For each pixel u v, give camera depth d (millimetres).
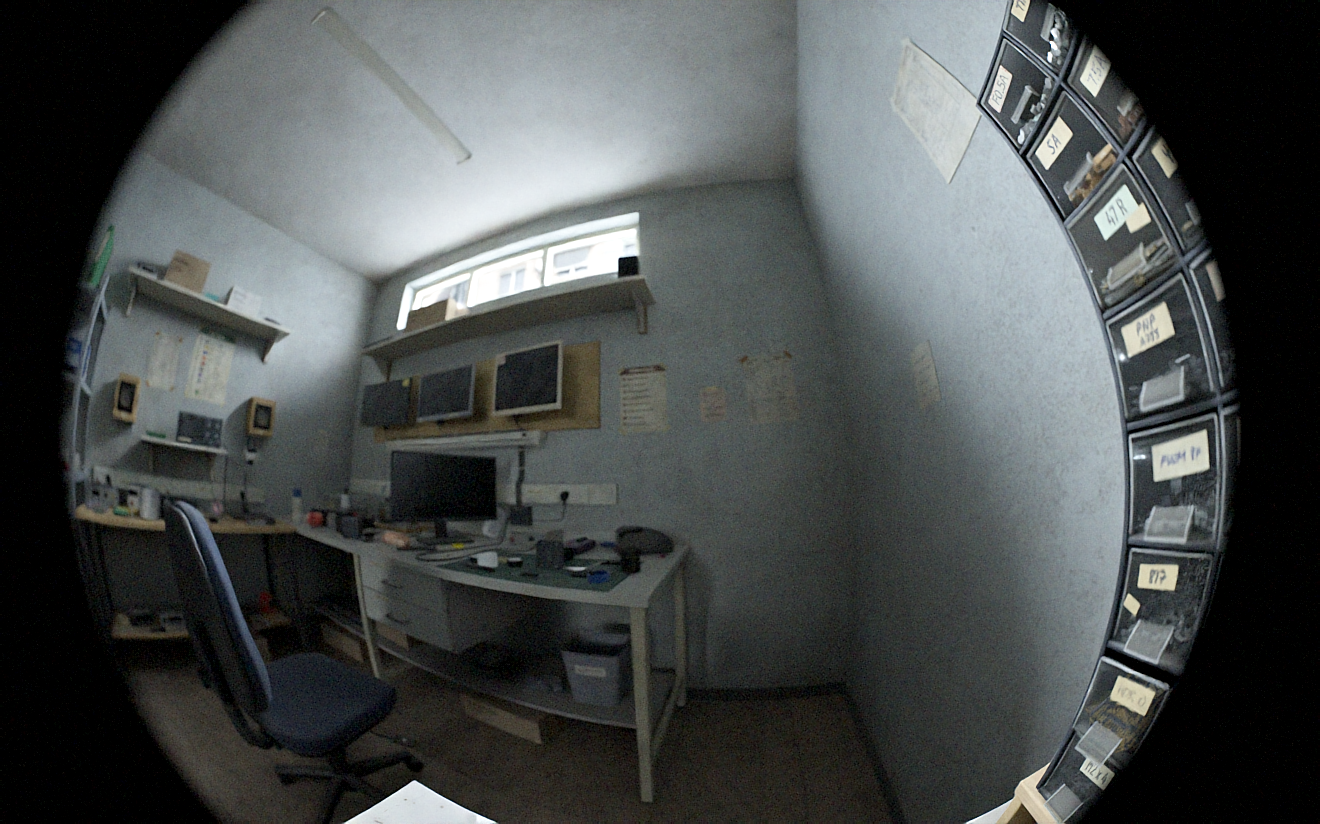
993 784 163
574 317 1746
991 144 257
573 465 1627
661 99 1135
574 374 1675
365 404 1839
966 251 445
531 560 1127
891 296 828
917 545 753
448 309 1728
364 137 973
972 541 504
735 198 1643
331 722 388
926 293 637
